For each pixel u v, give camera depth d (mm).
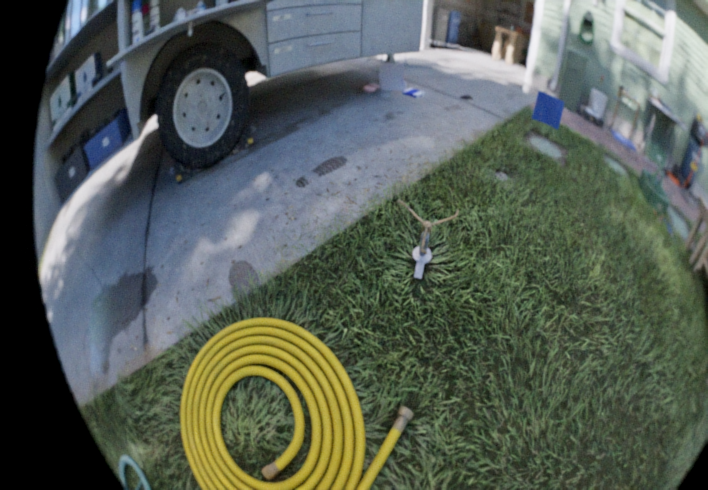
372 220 868
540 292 608
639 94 2104
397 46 1684
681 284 500
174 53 815
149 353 314
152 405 212
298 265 689
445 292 666
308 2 1051
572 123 2193
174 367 336
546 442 325
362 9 1328
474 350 534
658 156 1870
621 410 302
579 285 648
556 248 806
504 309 567
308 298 611
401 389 444
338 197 948
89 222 471
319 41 1216
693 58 977
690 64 1076
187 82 784
